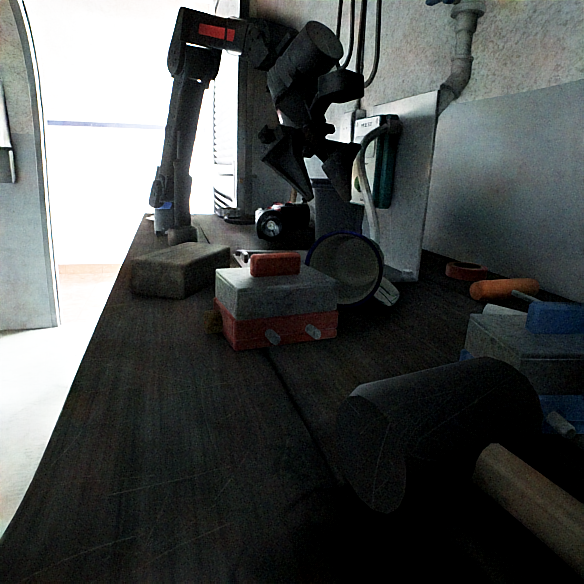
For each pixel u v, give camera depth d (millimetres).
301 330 391
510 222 701
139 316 443
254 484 216
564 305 280
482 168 760
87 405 276
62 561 167
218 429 260
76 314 2959
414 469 171
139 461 227
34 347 2398
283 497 208
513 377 214
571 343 268
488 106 736
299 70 548
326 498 208
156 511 194
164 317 444
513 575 171
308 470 228
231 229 1091
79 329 2700
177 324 427
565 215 596
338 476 225
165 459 230
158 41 3683
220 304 408
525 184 666
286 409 285
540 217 640
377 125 672
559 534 154
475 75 762
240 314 363
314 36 522
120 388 301
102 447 236
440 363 367
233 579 162
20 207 2466
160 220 935
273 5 2151
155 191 904
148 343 378
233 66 1832
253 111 2707
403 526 191
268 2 2252
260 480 219
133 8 3560
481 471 183
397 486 176
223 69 2092
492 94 724
